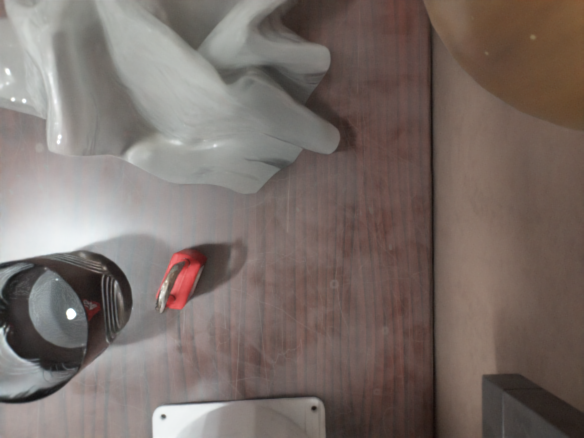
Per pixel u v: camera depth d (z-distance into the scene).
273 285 0.364
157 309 0.276
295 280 0.365
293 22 0.364
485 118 0.293
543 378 0.235
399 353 0.369
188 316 0.361
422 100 0.369
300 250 0.365
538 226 0.238
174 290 0.316
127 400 0.359
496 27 0.082
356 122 0.367
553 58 0.078
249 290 0.363
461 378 0.331
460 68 0.328
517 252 0.258
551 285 0.228
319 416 0.361
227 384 0.363
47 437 0.357
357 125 0.367
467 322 0.321
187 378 0.361
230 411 0.344
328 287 0.366
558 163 0.222
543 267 0.234
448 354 0.353
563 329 0.219
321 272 0.366
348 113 0.366
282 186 0.364
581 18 0.071
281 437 0.317
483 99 0.295
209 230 0.362
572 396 0.214
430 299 0.370
